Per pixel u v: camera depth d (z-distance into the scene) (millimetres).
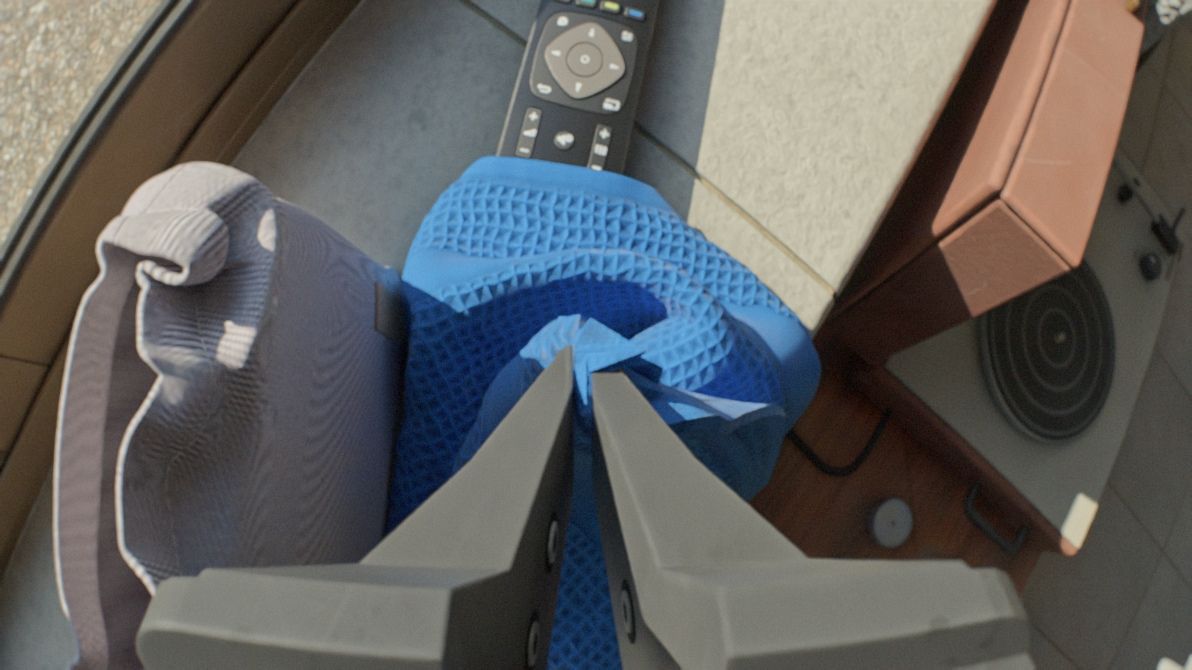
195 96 250
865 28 314
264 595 50
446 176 297
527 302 253
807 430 598
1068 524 517
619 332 282
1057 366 520
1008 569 590
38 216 206
